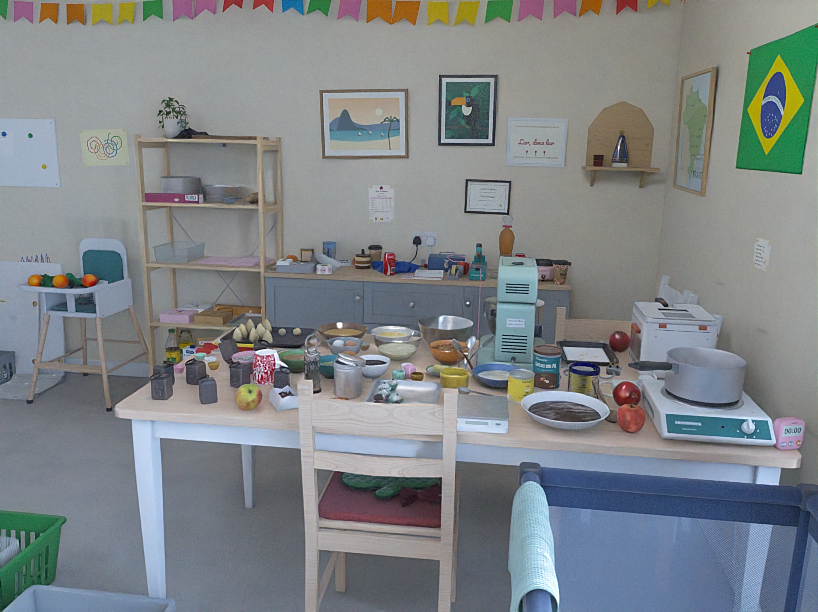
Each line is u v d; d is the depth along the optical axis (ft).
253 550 8.386
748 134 8.105
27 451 10.909
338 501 6.477
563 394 6.491
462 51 12.179
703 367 6.386
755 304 7.642
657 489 5.190
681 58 11.535
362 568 8.074
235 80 12.831
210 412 6.185
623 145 11.876
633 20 11.700
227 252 13.589
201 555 8.264
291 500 9.577
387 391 6.542
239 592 7.599
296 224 13.275
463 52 12.181
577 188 12.424
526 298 7.217
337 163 12.911
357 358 6.662
